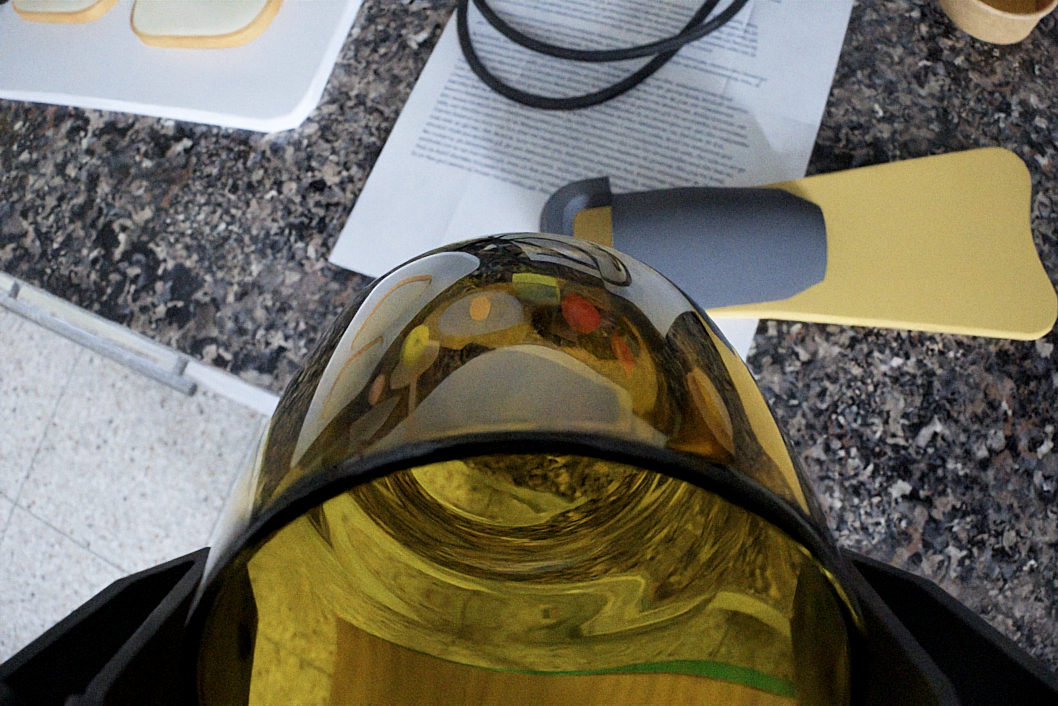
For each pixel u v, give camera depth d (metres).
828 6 0.452
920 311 0.387
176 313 0.461
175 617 0.098
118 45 0.516
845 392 0.390
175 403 1.452
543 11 0.479
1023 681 0.089
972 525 0.362
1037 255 0.385
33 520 1.435
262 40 0.494
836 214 0.408
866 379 0.390
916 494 0.371
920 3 0.444
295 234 0.463
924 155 0.418
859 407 0.387
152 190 0.489
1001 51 0.428
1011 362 0.380
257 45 0.493
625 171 0.441
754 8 0.458
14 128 0.529
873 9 0.448
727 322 0.409
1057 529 0.353
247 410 1.426
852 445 0.383
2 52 0.540
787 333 0.403
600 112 0.453
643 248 0.388
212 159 0.488
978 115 0.419
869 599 0.098
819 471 0.382
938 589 0.101
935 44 0.435
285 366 0.441
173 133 0.499
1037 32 0.428
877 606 0.096
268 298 0.454
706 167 0.434
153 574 0.107
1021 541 0.355
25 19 0.540
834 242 0.404
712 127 0.440
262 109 0.478
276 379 0.440
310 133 0.481
